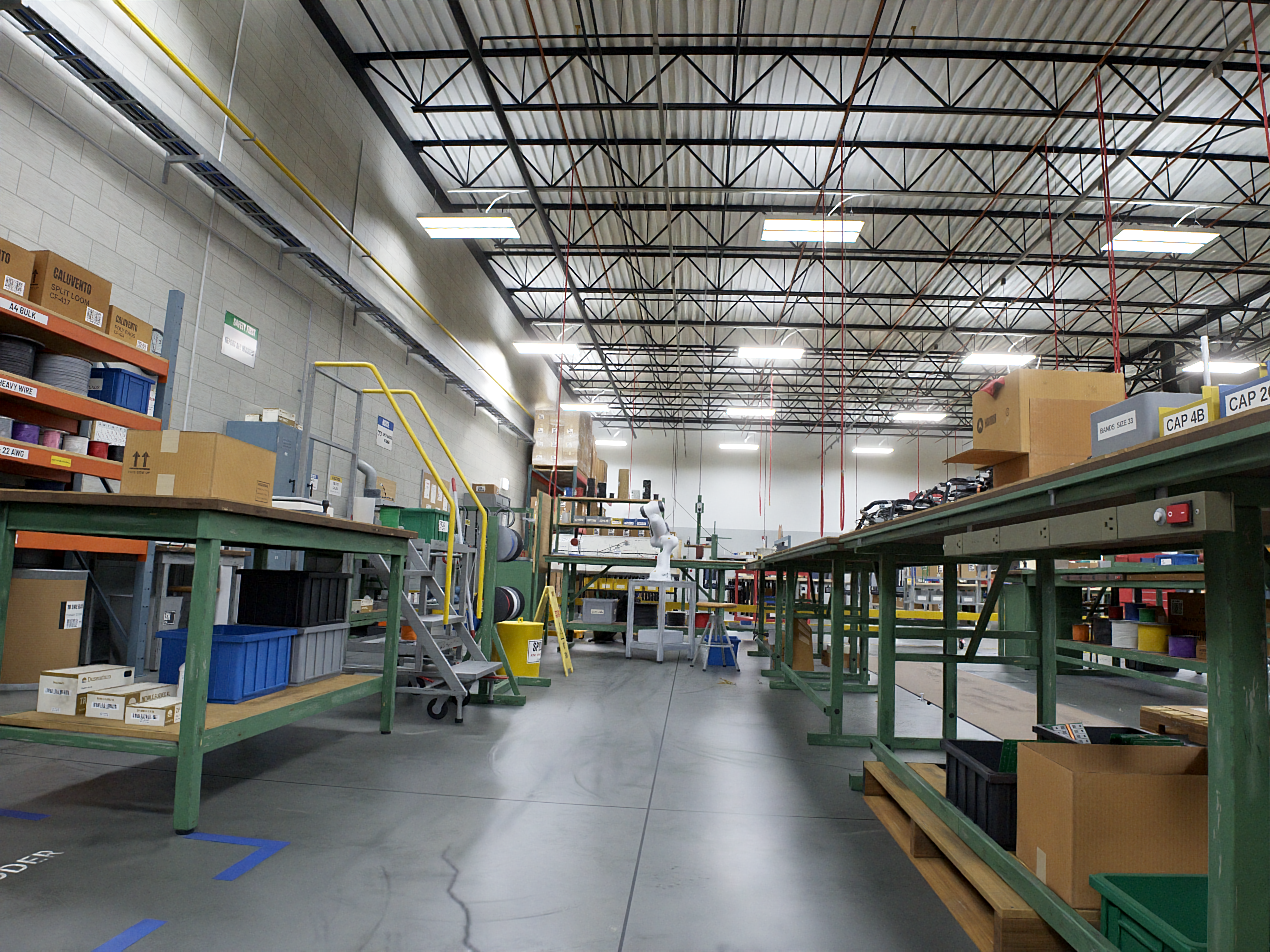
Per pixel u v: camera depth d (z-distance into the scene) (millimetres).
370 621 7581
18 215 4155
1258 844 888
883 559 2760
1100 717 4286
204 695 1986
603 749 3181
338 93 7935
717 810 2389
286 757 2775
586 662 6322
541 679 4887
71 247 4559
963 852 1701
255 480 2291
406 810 2248
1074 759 1687
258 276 6645
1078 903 1391
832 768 2986
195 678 1963
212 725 2131
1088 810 1411
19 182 4146
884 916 1636
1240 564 932
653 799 2485
